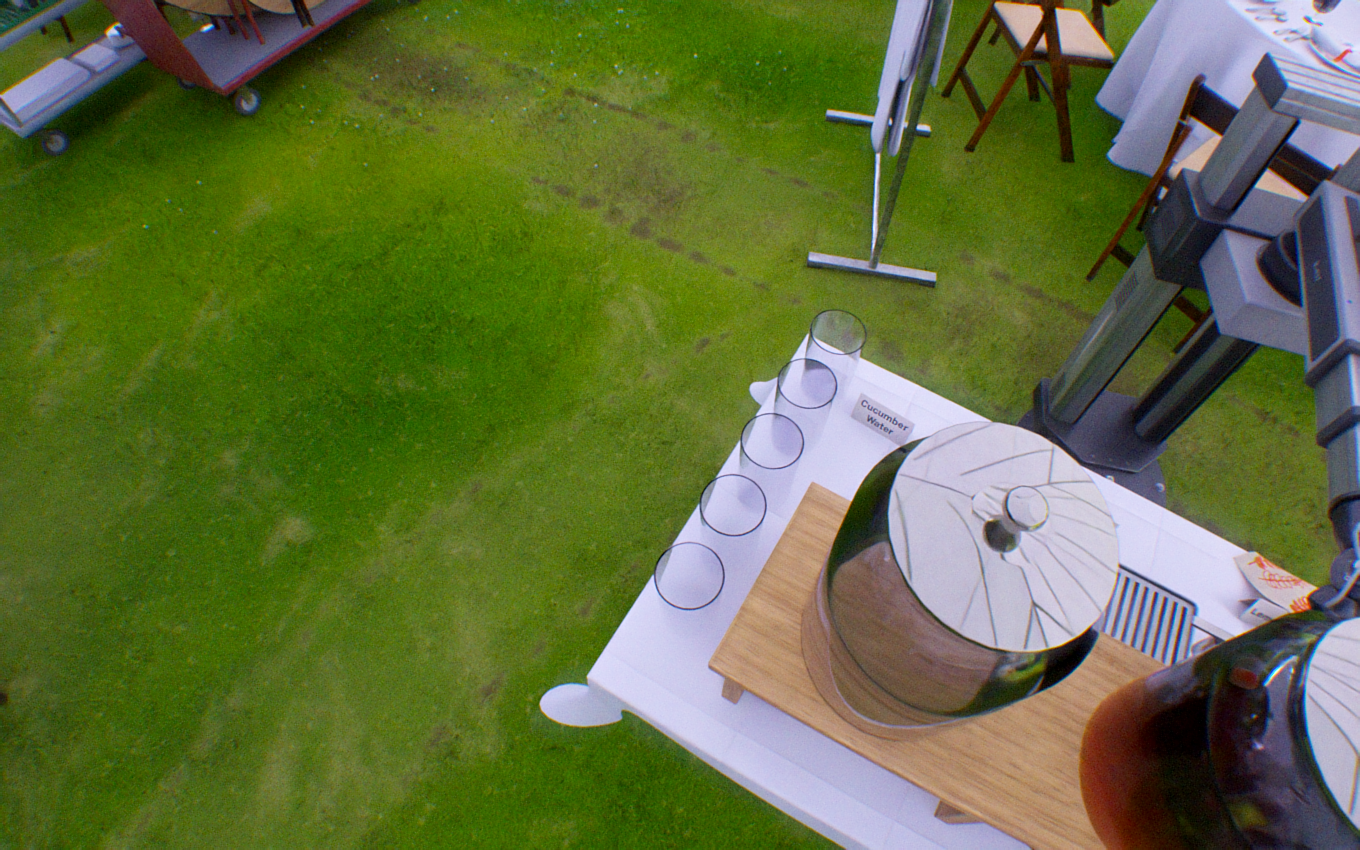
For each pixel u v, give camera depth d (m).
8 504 1.728
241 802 1.360
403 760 1.435
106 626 1.555
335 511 1.756
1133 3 3.472
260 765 1.403
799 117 2.680
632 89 2.739
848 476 0.984
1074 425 1.744
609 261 2.239
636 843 1.363
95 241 2.334
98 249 2.309
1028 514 0.415
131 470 1.803
